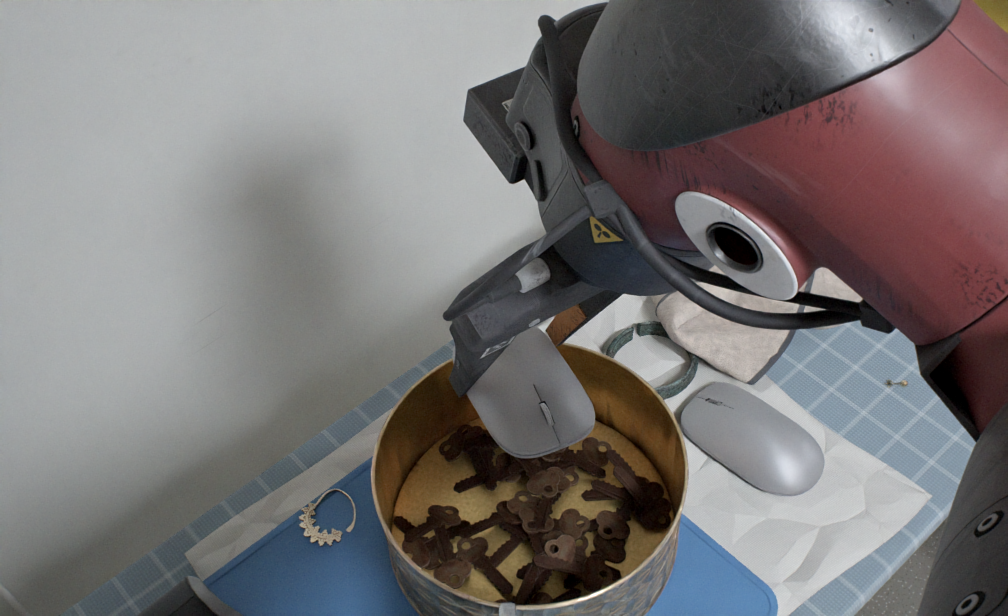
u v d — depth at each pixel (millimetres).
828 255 320
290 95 920
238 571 747
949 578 192
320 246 1053
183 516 1140
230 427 1112
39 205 810
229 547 762
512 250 1286
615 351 858
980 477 222
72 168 812
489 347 494
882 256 304
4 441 913
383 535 761
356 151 1013
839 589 724
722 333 843
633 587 667
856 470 782
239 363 1067
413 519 765
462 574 730
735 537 752
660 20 302
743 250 359
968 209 288
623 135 335
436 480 786
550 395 612
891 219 296
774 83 287
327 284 1091
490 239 1242
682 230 368
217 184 920
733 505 768
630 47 316
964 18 295
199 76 845
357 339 1176
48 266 846
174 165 877
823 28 281
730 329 856
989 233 288
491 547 749
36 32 731
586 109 355
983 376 303
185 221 918
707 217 339
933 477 776
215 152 899
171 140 861
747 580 728
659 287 425
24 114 759
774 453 764
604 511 753
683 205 343
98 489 1027
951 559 199
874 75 284
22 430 921
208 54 840
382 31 951
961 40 291
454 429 814
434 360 864
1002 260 289
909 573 1689
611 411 794
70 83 771
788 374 841
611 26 330
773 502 768
